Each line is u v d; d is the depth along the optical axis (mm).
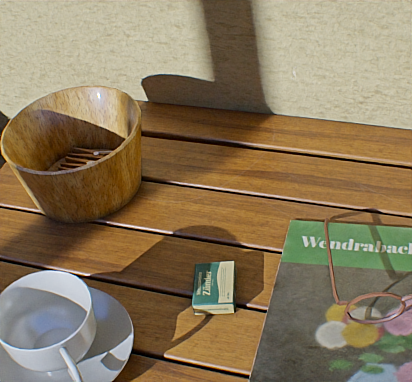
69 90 913
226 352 717
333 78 903
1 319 710
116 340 726
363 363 683
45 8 975
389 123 917
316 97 929
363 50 865
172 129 966
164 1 911
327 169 877
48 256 836
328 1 840
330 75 902
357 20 843
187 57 953
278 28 884
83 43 992
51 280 731
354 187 851
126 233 846
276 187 867
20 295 729
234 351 717
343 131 921
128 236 843
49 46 1014
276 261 790
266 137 931
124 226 858
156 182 907
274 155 906
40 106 908
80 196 833
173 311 760
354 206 832
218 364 709
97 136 940
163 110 997
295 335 716
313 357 695
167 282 788
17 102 1102
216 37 920
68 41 998
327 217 824
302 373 684
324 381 675
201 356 717
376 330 707
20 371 718
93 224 863
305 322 725
